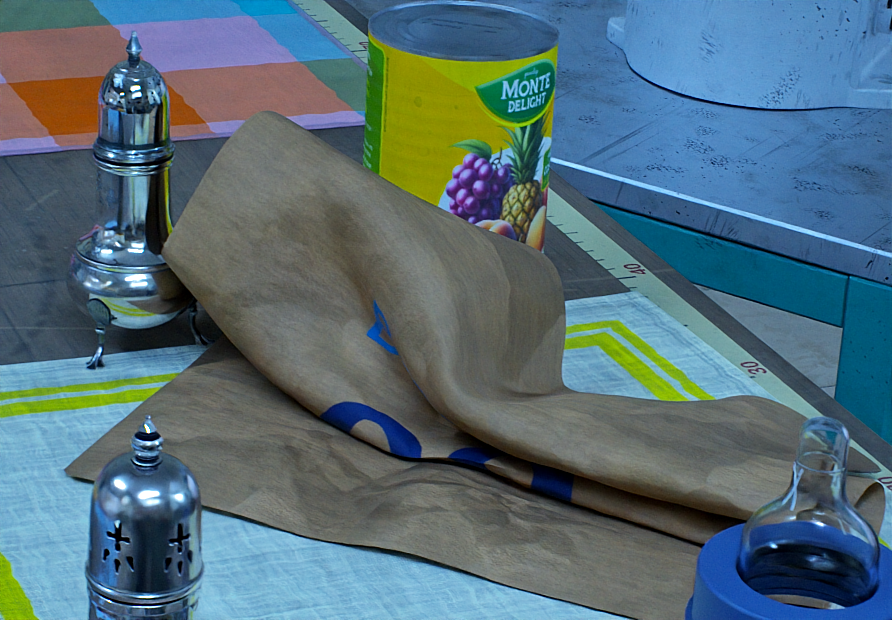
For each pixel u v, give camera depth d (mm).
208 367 984
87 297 979
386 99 1031
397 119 1029
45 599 828
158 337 1016
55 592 833
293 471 905
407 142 1029
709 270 1350
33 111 1233
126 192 972
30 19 1358
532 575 856
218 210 956
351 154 1213
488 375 943
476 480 911
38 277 1060
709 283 1352
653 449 880
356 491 905
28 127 1213
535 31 1050
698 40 1480
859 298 1306
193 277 962
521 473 906
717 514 884
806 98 1478
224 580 847
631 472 875
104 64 1301
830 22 1471
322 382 942
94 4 1389
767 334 3146
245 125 965
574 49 1551
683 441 889
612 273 1104
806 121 1462
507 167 1032
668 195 1348
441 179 1029
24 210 1124
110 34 1345
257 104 1263
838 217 1330
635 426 896
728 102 1475
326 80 1302
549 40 1040
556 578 854
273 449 913
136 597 658
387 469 922
